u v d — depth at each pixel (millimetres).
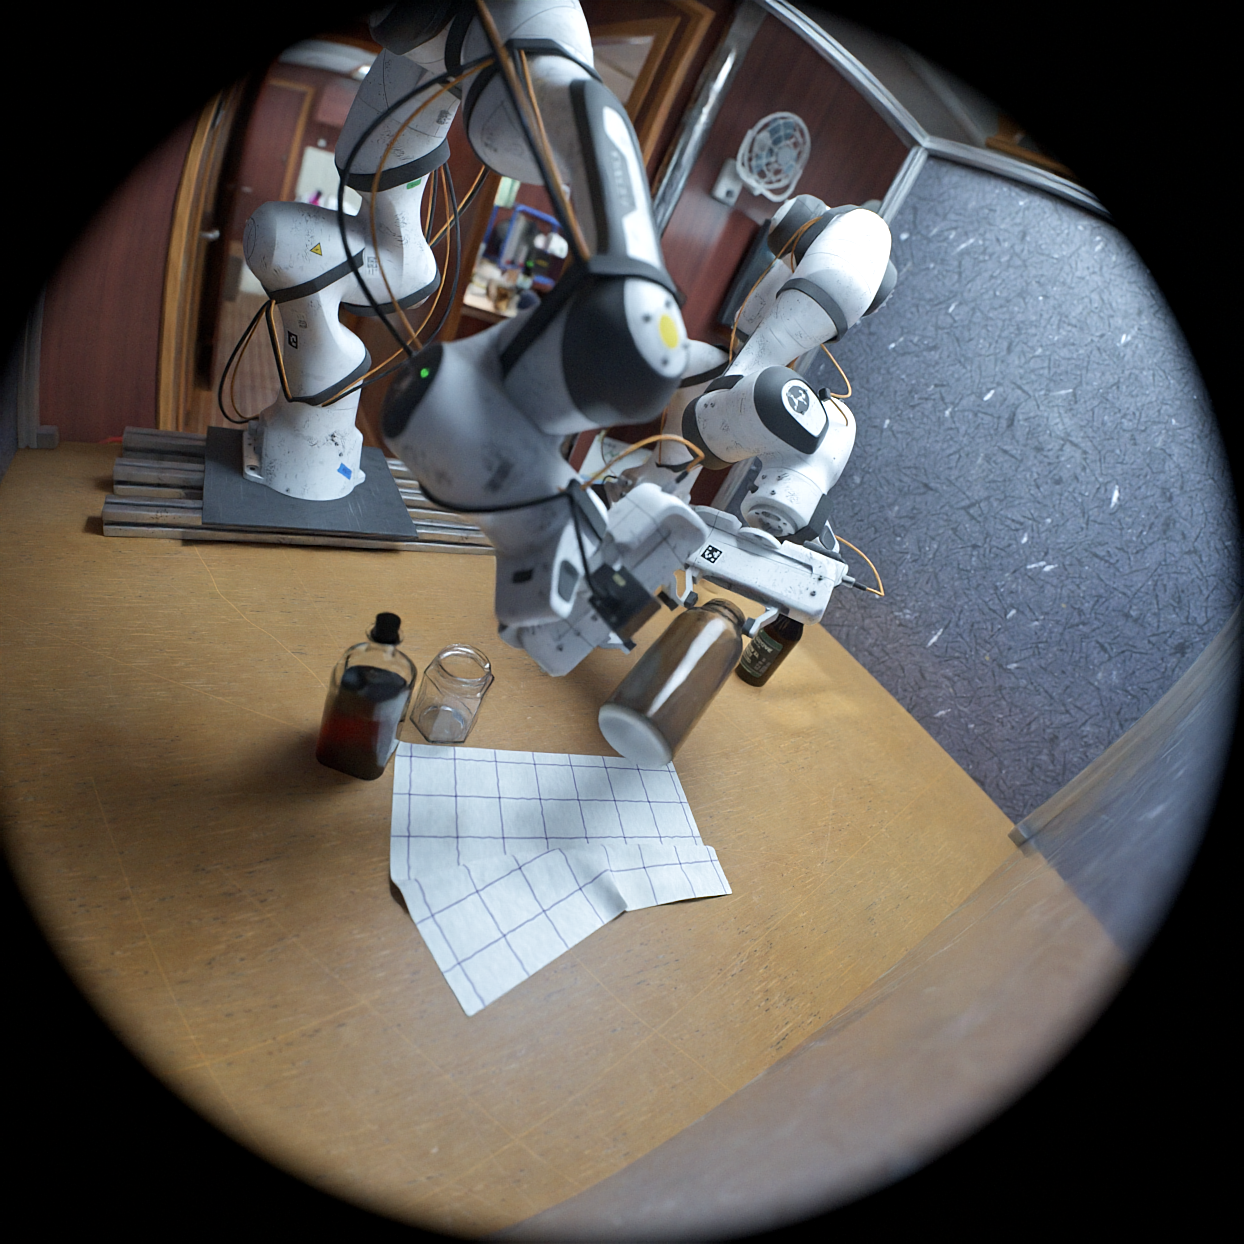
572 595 416
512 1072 403
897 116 967
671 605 551
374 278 676
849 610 1265
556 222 3276
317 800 517
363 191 585
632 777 703
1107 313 828
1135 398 808
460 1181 328
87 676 502
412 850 517
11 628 494
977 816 949
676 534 495
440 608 814
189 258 1206
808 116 1315
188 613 618
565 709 753
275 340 665
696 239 1439
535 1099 393
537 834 586
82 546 620
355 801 533
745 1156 232
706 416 685
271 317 641
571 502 391
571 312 341
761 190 1281
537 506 399
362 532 806
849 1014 483
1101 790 691
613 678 847
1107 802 537
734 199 1376
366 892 470
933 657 1112
